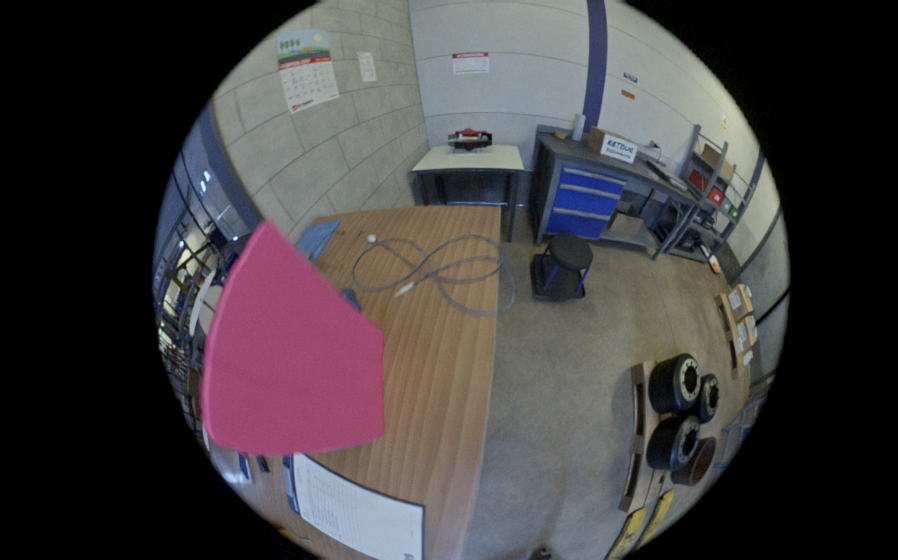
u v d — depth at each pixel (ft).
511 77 3.113
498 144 4.980
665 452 1.148
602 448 2.295
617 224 4.828
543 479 2.143
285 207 1.355
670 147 3.023
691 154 2.594
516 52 2.405
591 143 3.600
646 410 2.217
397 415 0.738
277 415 0.214
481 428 0.700
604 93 2.727
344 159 2.096
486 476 2.323
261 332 0.257
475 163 3.886
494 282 1.159
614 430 2.473
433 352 0.929
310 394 0.362
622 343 3.609
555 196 4.105
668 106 1.873
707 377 1.539
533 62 2.584
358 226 1.616
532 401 3.184
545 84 3.094
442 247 1.357
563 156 3.112
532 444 2.657
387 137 2.997
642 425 2.278
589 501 1.503
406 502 0.440
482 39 2.153
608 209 4.013
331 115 1.505
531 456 2.504
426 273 1.189
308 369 0.391
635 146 2.825
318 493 0.339
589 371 3.377
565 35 1.520
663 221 5.578
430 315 1.053
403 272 1.245
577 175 3.508
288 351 0.334
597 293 4.476
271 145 0.877
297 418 0.273
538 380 3.422
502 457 2.556
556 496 1.815
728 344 2.299
